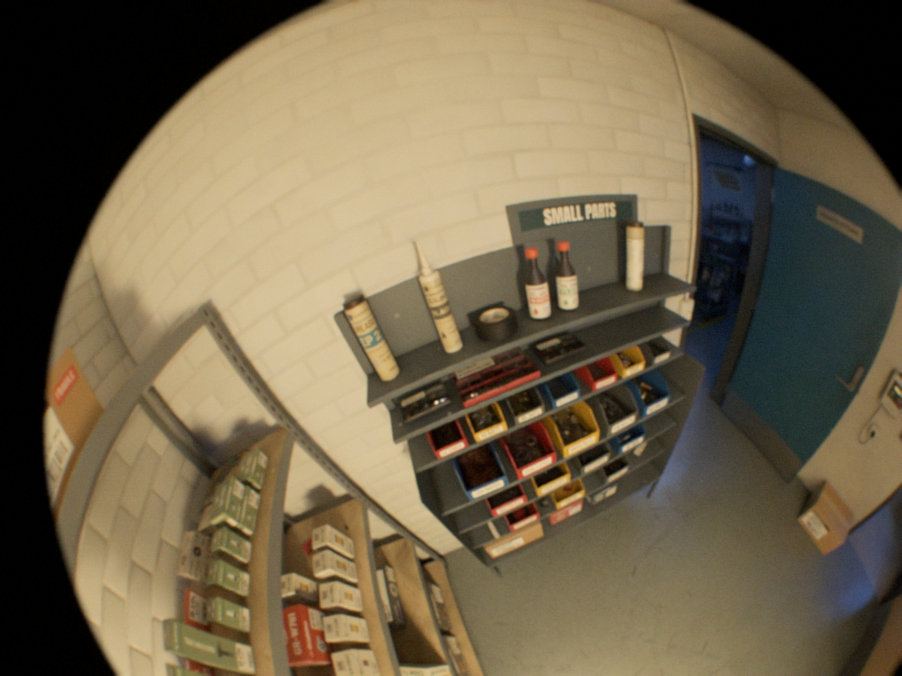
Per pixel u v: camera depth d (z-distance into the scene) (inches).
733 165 91.61
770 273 42.43
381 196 18.60
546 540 56.44
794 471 53.81
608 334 35.86
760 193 31.85
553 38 7.99
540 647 50.16
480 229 24.51
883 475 22.67
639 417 42.26
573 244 28.62
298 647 19.86
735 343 66.47
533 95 14.53
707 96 12.65
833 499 39.79
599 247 29.84
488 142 17.92
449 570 66.49
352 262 21.86
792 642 28.83
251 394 24.77
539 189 23.07
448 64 9.85
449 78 11.32
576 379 39.67
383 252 22.55
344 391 30.63
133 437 11.20
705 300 120.00
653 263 33.91
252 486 20.22
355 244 20.77
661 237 31.08
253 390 21.46
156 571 9.43
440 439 36.24
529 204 23.77
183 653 4.16
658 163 22.74
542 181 22.46
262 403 24.03
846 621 20.61
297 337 23.92
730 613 42.61
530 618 55.28
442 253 24.98
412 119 13.91
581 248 29.28
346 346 27.28
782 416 55.24
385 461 40.72
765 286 45.95
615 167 22.64
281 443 24.87
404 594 44.26
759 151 19.75
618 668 42.94
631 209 26.97
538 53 9.96
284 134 9.43
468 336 29.98
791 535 47.68
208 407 22.12
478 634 54.32
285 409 28.24
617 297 30.88
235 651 8.57
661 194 26.37
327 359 27.17
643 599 52.35
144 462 12.53
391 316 27.05
